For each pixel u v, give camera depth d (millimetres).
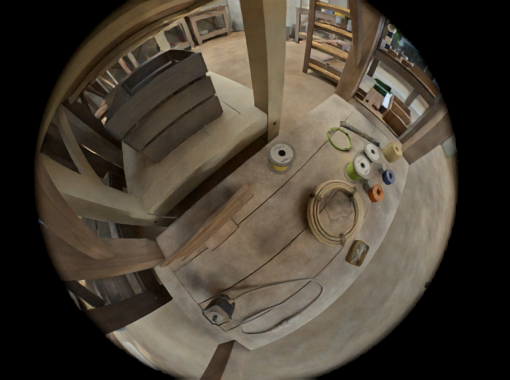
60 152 175
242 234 322
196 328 339
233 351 144
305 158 370
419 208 340
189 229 343
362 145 356
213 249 298
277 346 262
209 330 213
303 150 380
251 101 486
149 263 259
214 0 147
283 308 229
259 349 263
